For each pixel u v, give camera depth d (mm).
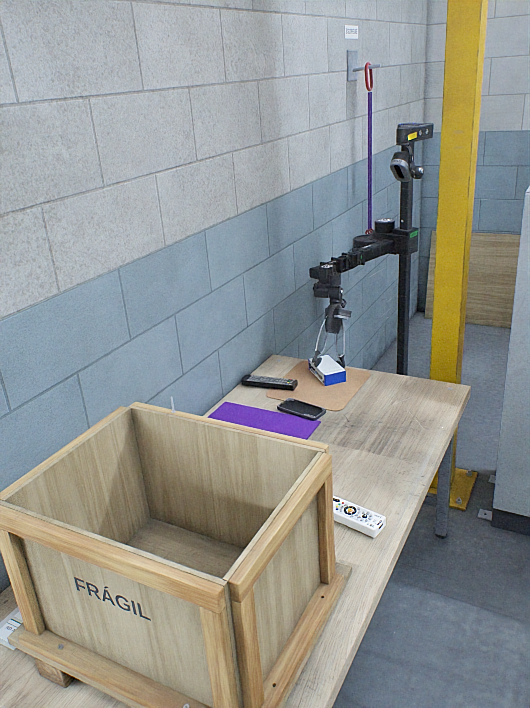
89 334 1498
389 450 1756
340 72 2610
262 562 910
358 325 3276
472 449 2796
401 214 2430
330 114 2579
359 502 1558
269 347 2374
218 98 1843
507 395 2073
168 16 1594
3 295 1263
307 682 1114
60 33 1300
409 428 1853
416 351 3768
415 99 3623
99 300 1512
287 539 1032
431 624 1950
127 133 1519
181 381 1875
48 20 1269
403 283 2534
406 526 1467
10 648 1224
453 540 2280
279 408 1990
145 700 1010
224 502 1309
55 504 1169
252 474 1236
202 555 1328
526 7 3369
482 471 2644
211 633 878
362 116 2907
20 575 1081
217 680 919
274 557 993
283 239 2353
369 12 2805
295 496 1016
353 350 3260
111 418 1292
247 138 2020
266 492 1238
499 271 3939
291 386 2098
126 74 1488
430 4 3577
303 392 2096
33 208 1299
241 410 2010
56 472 1159
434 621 1960
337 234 2833
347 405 2003
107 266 1520
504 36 3469
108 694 1119
